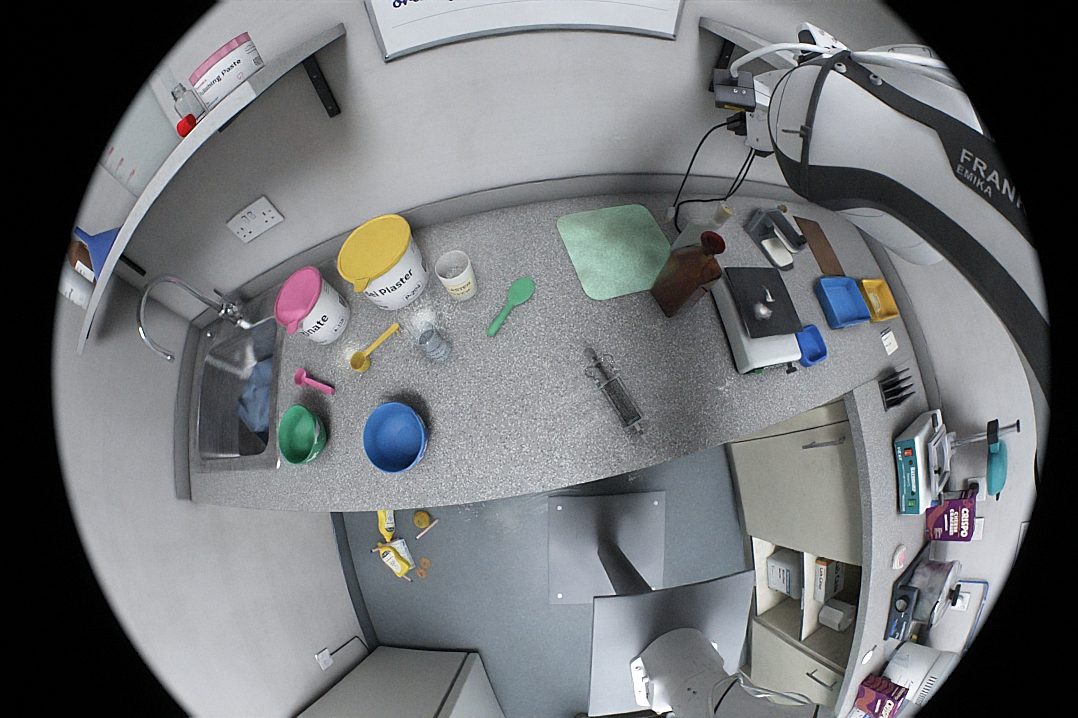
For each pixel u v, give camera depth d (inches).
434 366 20.60
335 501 17.75
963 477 10.83
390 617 43.01
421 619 43.37
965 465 10.85
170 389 16.51
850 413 20.15
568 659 41.22
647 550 47.35
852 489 20.44
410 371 20.51
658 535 48.09
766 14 6.18
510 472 18.61
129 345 9.68
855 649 11.52
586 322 21.41
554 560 47.22
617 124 17.96
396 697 23.77
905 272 20.06
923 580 9.50
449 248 23.49
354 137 13.87
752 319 17.86
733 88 6.66
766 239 23.77
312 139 12.33
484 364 20.60
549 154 20.26
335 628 32.12
